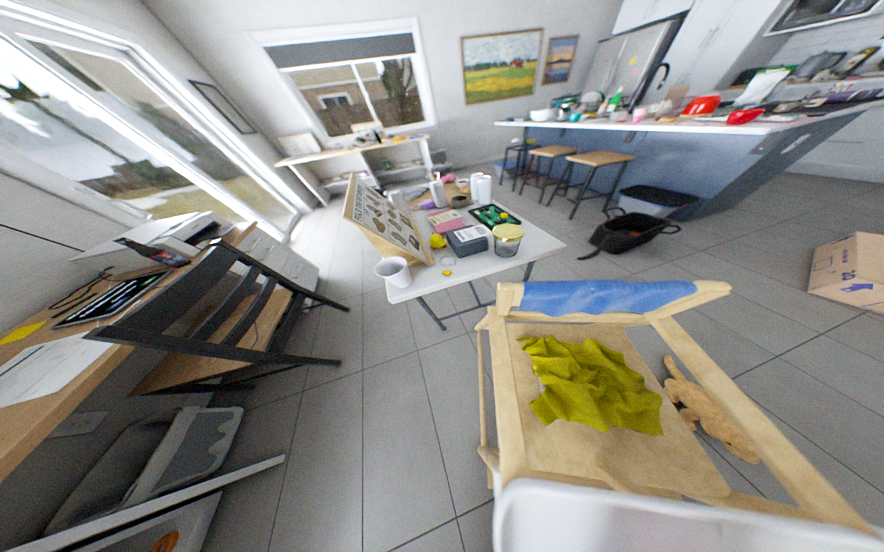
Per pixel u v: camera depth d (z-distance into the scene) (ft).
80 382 1.402
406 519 1.967
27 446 1.160
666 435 1.193
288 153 8.752
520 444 0.908
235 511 2.155
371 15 6.906
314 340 3.761
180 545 1.824
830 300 3.125
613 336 1.692
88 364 1.514
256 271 2.521
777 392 2.357
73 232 2.635
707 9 6.563
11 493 1.706
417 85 9.109
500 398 1.056
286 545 1.935
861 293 2.888
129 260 2.500
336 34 6.991
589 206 6.490
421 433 2.476
